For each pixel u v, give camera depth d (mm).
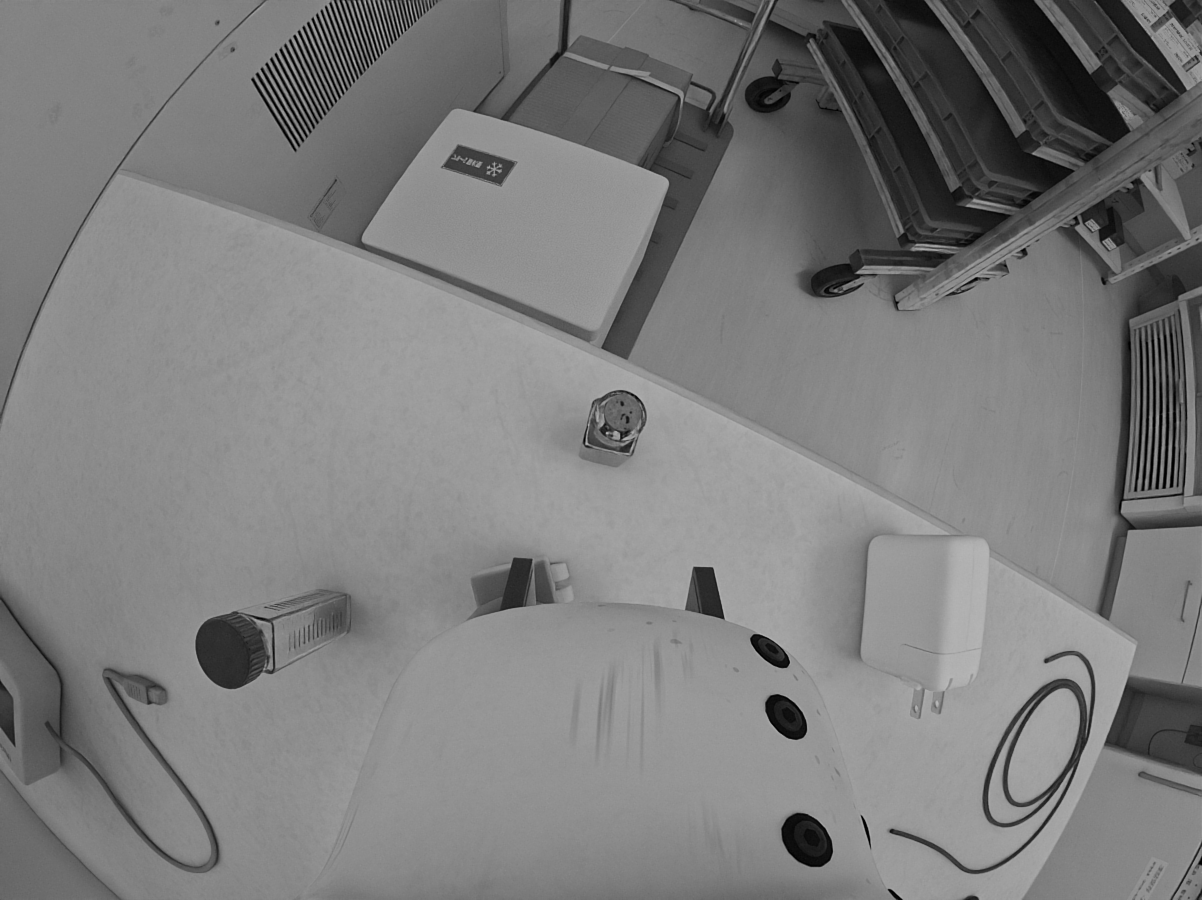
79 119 225
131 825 163
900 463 1110
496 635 69
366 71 619
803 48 1270
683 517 229
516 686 59
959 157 654
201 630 117
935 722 230
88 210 298
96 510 194
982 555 174
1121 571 1078
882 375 1132
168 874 165
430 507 218
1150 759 703
